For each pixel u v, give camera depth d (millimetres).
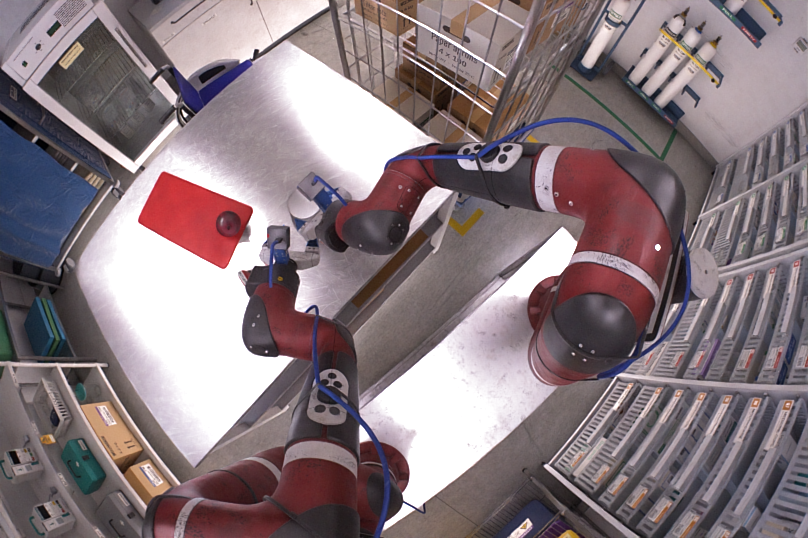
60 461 1053
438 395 948
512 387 953
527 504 1499
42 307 1468
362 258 948
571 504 1521
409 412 937
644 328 290
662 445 1094
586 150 362
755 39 983
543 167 389
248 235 959
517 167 413
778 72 1036
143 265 936
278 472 508
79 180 1516
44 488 723
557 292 327
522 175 409
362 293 1218
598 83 2235
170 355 879
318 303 921
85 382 1576
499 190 449
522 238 1955
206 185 993
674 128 2180
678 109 2012
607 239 288
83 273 925
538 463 1686
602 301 266
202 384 865
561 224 1978
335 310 918
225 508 248
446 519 1615
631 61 2060
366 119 1041
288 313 585
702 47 1397
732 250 1494
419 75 1643
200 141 1029
